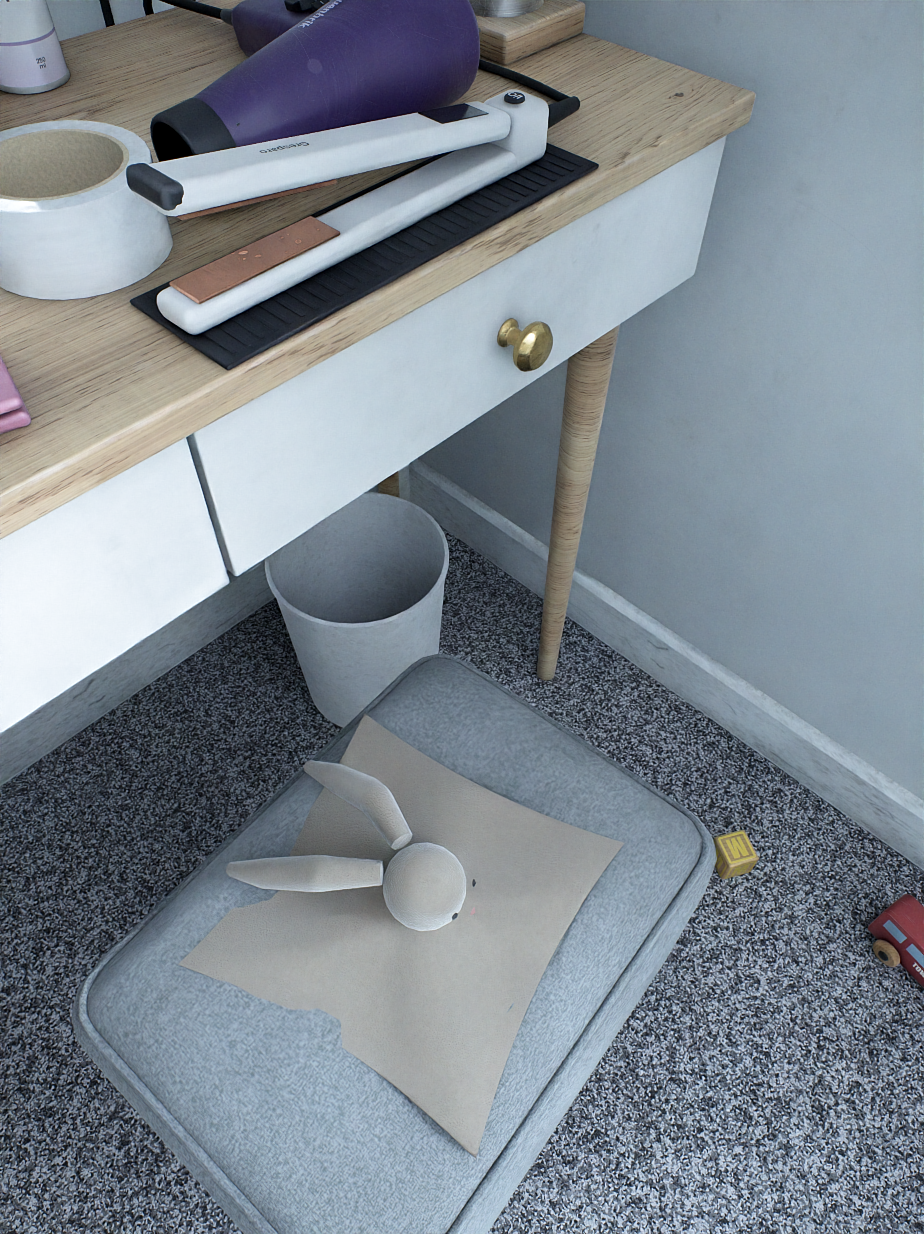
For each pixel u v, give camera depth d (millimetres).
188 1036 551
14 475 394
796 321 802
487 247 529
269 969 569
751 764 1169
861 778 1065
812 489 893
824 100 682
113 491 441
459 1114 520
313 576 1169
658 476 1038
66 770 1156
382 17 534
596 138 606
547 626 1153
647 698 1233
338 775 610
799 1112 919
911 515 831
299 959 571
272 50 520
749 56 703
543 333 587
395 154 481
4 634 442
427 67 554
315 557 1152
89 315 471
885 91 650
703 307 863
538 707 1222
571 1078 564
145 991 571
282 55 518
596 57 692
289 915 593
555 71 675
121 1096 924
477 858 616
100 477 418
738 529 996
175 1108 540
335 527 1138
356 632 990
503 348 617
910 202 680
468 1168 519
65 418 419
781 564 980
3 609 433
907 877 1076
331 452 545
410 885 543
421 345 551
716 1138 904
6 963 1006
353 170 466
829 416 833
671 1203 870
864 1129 911
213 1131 528
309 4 612
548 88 642
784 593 1002
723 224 799
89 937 1024
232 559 535
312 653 1056
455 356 582
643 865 624
